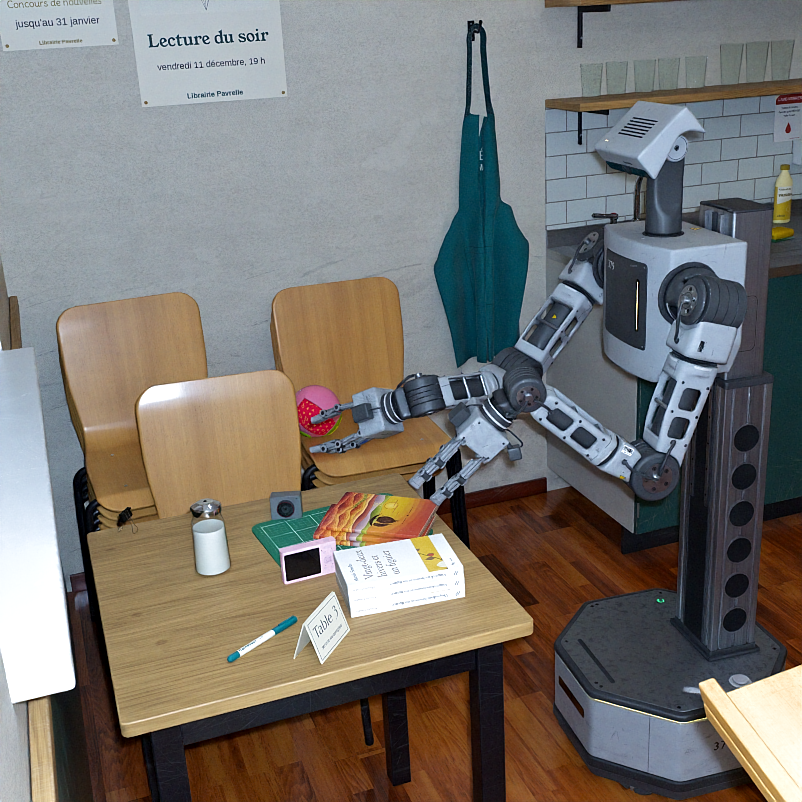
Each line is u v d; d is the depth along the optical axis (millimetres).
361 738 2588
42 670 1024
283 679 1570
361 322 3238
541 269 3566
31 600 1150
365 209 3287
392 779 2409
